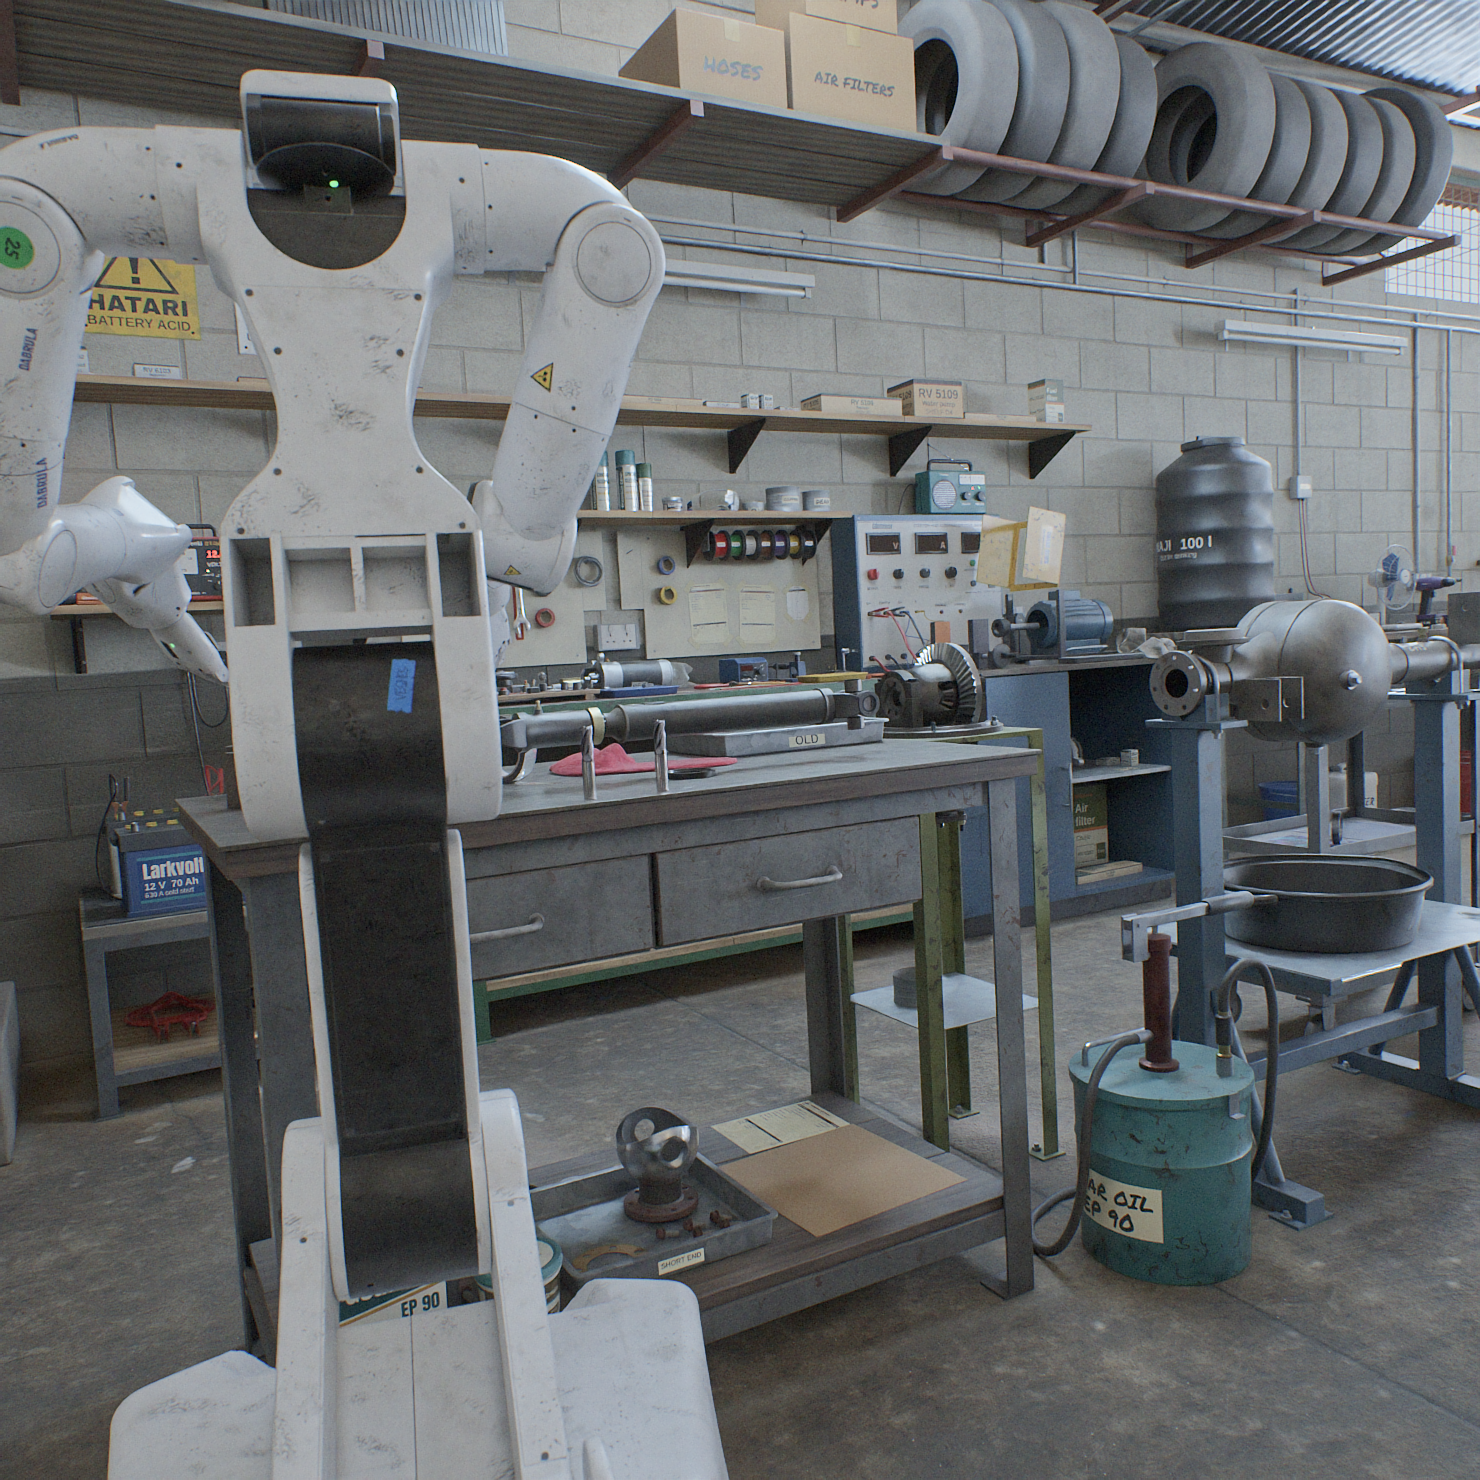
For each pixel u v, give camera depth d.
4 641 3.306
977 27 3.975
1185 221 4.824
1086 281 5.083
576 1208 1.941
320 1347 0.928
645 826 1.583
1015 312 4.911
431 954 1.034
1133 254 5.201
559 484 1.106
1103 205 4.553
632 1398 1.087
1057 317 5.017
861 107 3.838
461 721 0.969
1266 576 4.997
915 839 1.783
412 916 1.024
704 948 3.630
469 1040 1.066
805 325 4.449
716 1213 1.860
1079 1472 1.519
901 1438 1.599
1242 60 4.571
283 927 1.370
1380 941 2.208
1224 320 5.258
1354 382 5.924
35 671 3.343
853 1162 2.058
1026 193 4.435
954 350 4.776
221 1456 1.043
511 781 1.775
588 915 1.543
